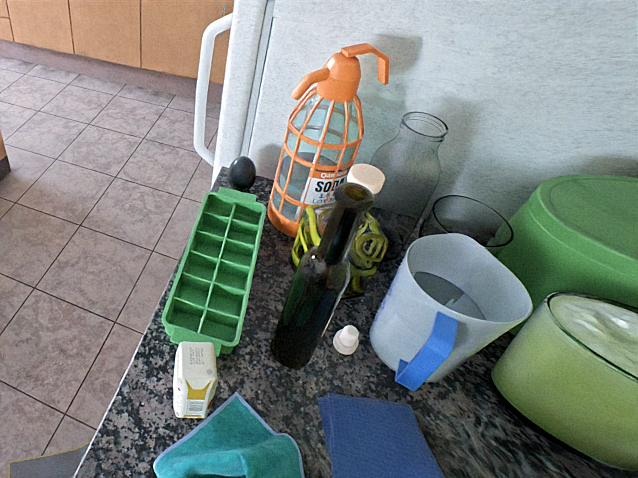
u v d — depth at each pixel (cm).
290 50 69.3
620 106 56.7
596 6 52.2
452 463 46.4
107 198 199.0
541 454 48.2
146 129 240.1
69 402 131.2
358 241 53.8
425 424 48.5
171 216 189.7
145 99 264.2
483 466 46.6
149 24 241.0
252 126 82.6
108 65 276.7
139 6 237.5
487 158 65.3
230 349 54.3
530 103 59.0
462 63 59.6
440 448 47.1
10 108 258.9
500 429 49.0
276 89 74.0
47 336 148.2
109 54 263.6
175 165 216.0
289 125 62.2
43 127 243.3
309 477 44.6
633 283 47.1
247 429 48.2
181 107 256.5
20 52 302.2
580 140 59.7
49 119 249.3
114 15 247.1
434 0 56.8
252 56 72.7
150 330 58.4
